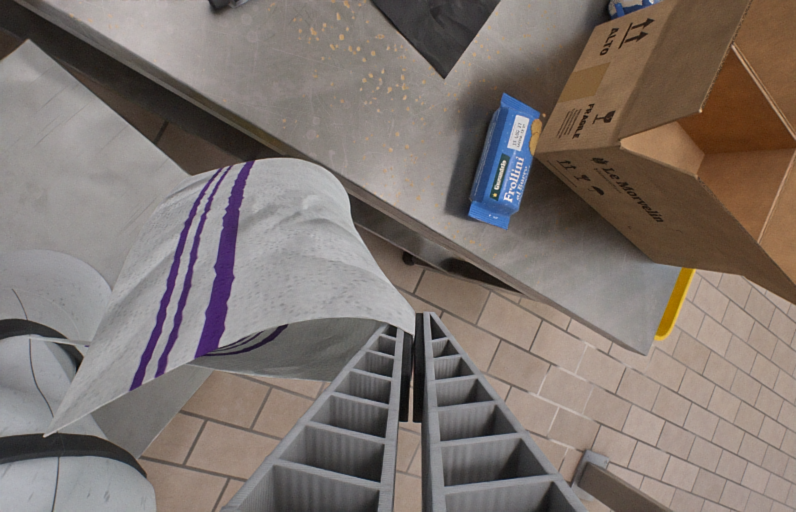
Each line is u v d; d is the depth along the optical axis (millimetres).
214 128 897
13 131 485
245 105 438
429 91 523
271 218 193
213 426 1183
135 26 392
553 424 1731
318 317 119
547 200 616
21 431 226
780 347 2427
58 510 217
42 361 302
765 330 2344
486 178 520
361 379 91
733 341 2223
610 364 1841
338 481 61
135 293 173
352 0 473
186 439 1157
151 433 572
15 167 489
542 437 1712
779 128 627
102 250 531
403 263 1382
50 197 505
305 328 261
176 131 1081
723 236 502
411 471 1467
